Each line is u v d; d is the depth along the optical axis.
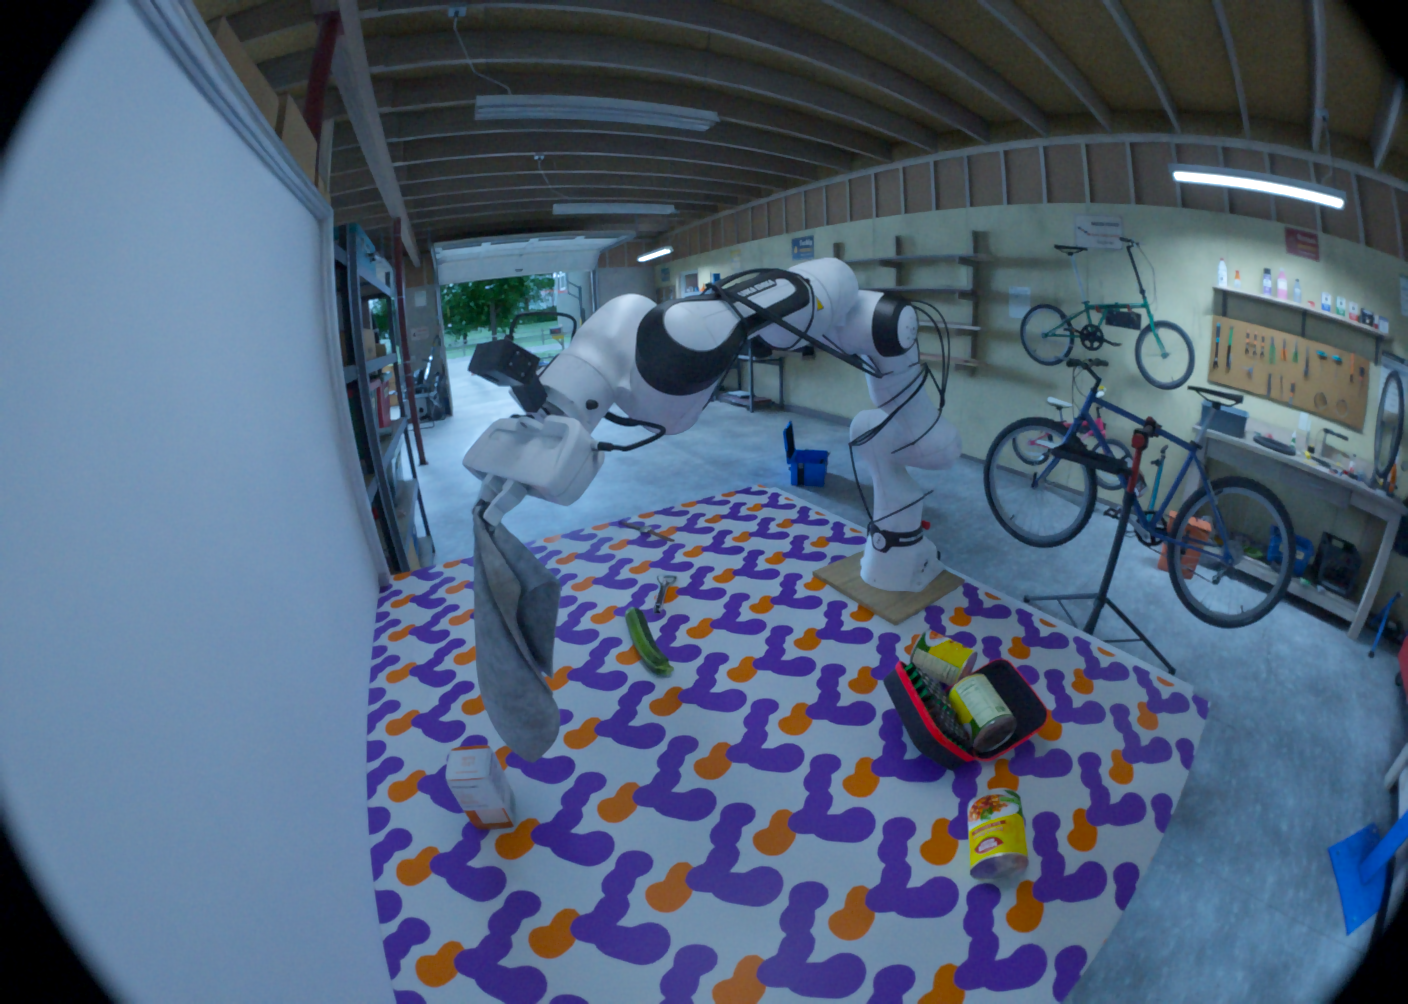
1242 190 1.543
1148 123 1.995
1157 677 0.667
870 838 0.515
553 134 3.660
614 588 1.141
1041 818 0.482
